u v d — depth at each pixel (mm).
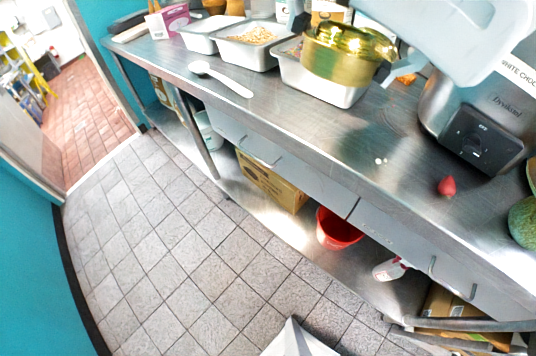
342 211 374
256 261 1001
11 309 309
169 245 1038
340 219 882
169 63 439
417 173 226
